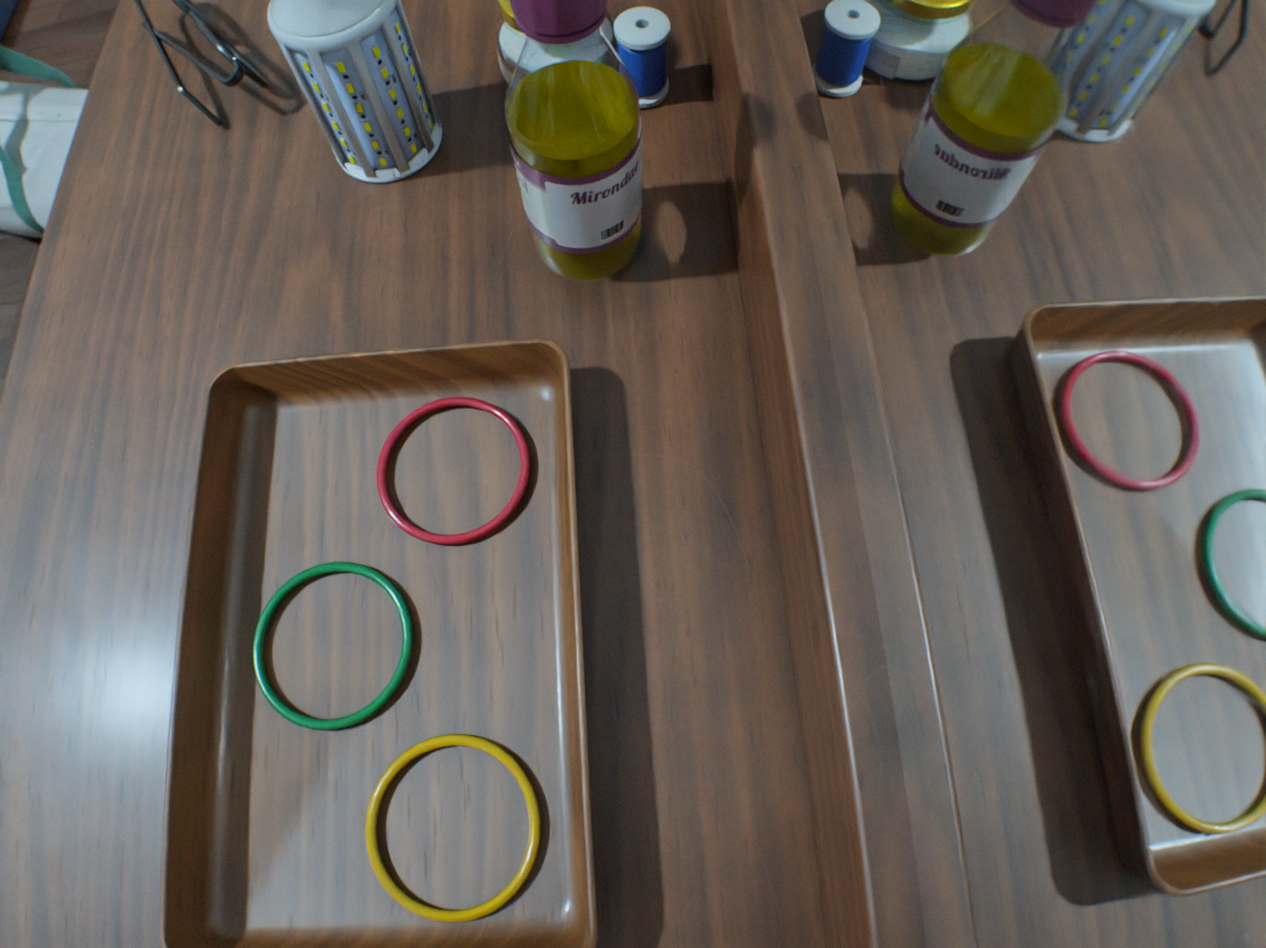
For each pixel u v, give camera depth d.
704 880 0.276
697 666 0.303
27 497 0.335
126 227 0.386
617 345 0.353
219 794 0.286
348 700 0.299
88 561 0.324
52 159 1.047
